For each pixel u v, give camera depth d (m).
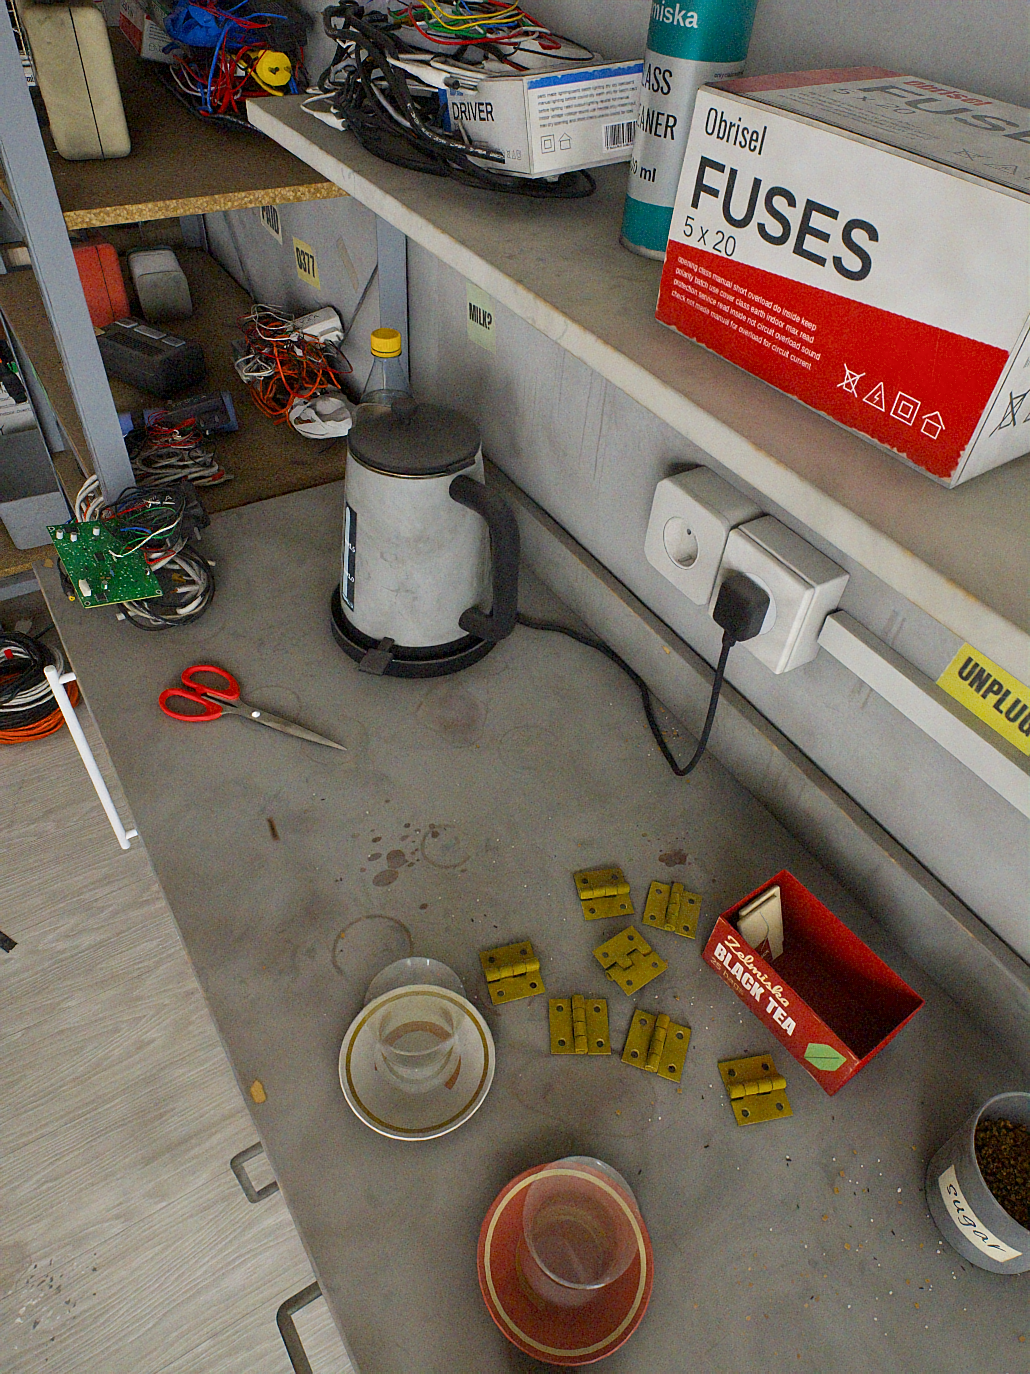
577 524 0.930
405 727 0.828
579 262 0.523
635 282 0.507
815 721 0.724
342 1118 0.582
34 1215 1.296
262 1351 1.203
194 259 1.681
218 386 1.340
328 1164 0.562
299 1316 1.234
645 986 0.662
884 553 0.345
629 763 0.816
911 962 0.691
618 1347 0.494
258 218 1.431
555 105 0.529
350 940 0.672
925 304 0.346
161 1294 1.240
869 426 0.388
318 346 1.265
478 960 0.668
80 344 0.904
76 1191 1.323
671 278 0.448
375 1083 0.594
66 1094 1.419
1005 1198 0.546
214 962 0.652
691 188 0.417
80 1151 1.361
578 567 0.919
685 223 0.428
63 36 0.857
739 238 0.406
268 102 0.735
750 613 0.647
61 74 0.876
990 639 0.318
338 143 0.664
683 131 0.486
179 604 0.899
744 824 0.775
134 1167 1.351
